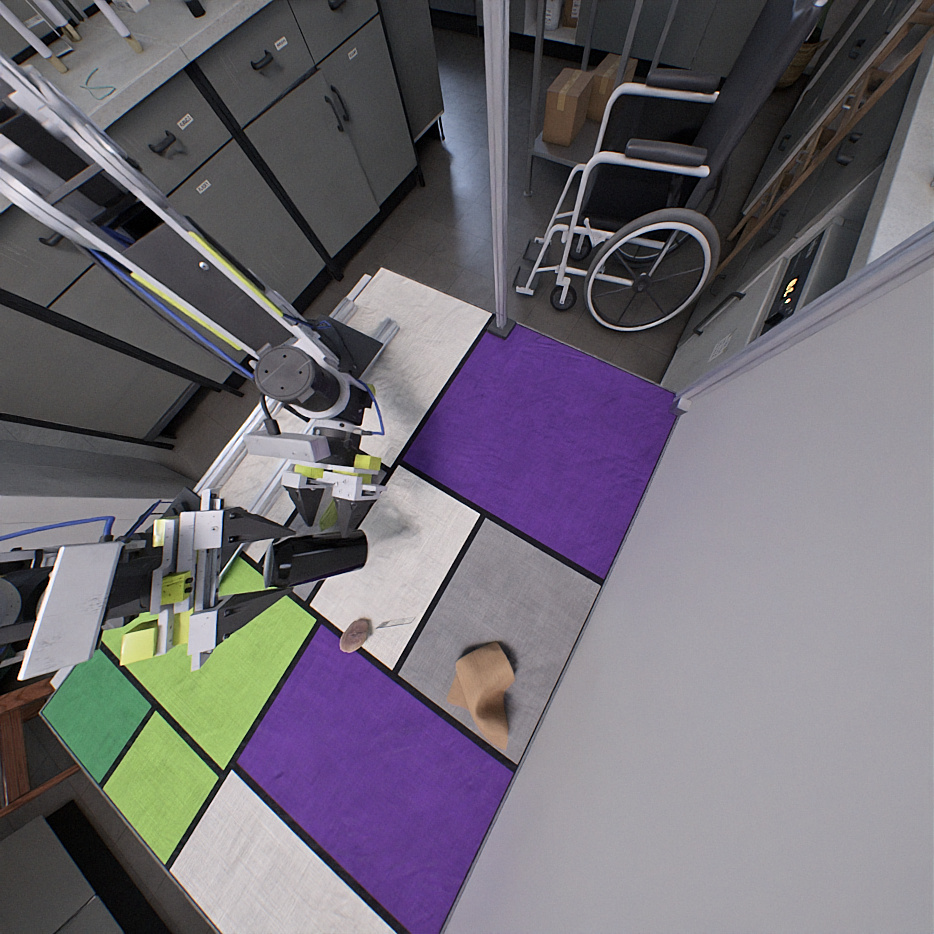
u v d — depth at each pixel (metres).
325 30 1.034
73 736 0.440
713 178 0.772
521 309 1.510
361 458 0.303
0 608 0.151
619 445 0.502
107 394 1.141
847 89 0.994
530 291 1.423
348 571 0.321
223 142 0.962
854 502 0.179
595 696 0.324
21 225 0.719
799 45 0.537
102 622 0.163
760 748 0.159
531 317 1.492
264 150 1.065
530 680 0.419
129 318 0.982
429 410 0.546
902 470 0.163
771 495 0.242
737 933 0.130
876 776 0.117
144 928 0.915
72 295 0.848
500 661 0.392
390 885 0.366
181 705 0.441
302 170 1.201
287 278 1.389
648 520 0.425
